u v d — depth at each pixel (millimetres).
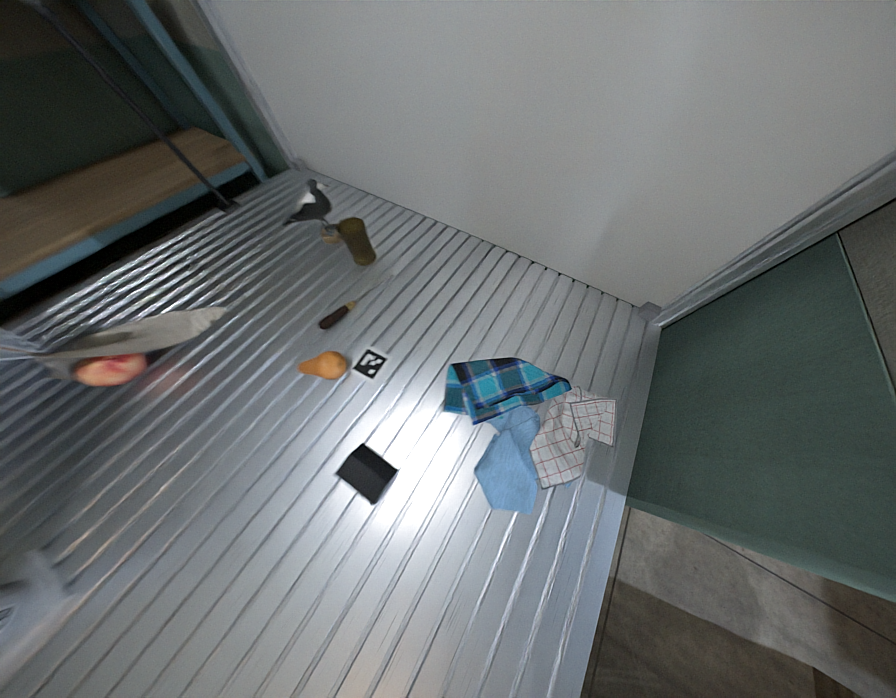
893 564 187
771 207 361
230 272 654
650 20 288
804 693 780
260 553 373
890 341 252
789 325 363
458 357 553
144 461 427
